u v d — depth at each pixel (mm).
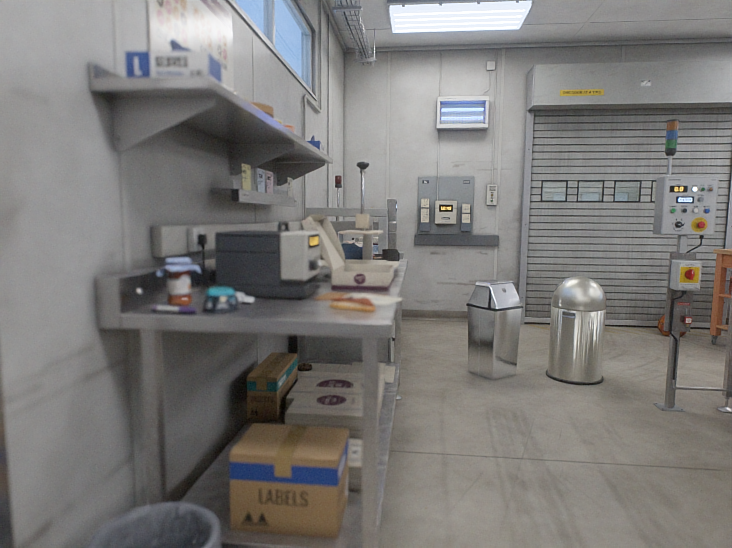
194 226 1882
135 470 1588
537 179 5482
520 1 4218
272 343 3073
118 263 1478
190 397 1970
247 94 2540
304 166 3052
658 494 2176
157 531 1367
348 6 3757
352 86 5639
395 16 4457
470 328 3826
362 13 4616
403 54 5542
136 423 1588
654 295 5486
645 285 5484
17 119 1098
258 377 2313
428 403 3217
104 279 1366
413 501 2105
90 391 1363
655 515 2021
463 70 5493
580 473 2349
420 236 5718
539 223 5531
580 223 5492
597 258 5514
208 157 2089
